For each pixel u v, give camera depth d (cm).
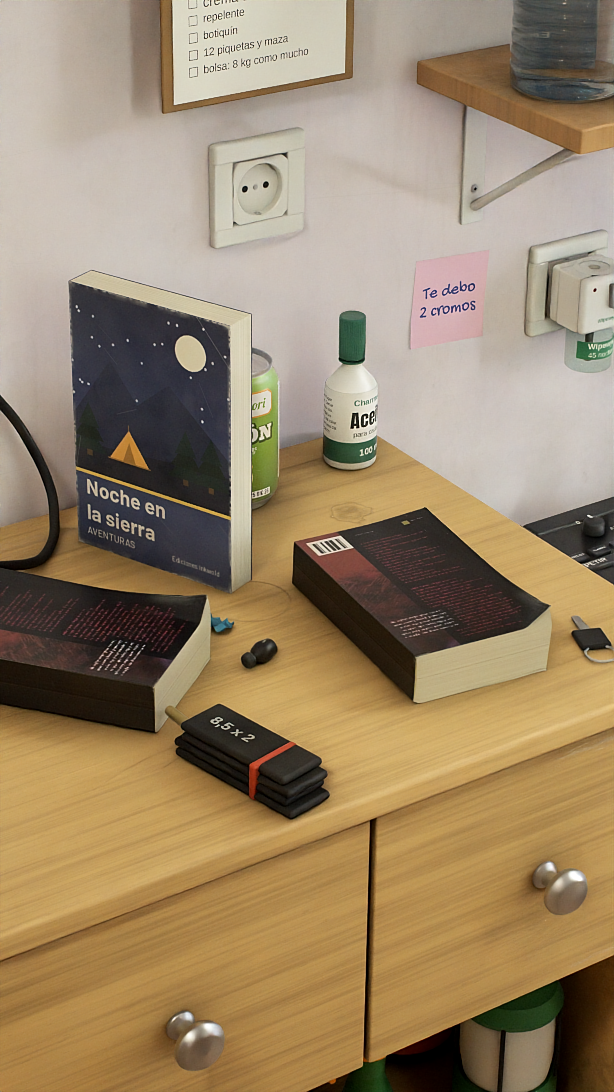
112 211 174.7
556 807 159.3
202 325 161.3
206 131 176.5
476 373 202.1
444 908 156.9
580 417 211.4
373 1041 158.3
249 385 164.1
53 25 165.7
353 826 148.8
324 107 181.8
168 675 153.8
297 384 191.4
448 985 160.4
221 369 161.9
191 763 150.4
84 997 141.5
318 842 147.5
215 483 166.4
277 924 148.4
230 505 166.4
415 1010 159.5
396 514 181.0
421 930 156.5
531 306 201.3
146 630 157.6
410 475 186.9
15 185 169.2
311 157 183.0
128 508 172.2
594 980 182.8
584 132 168.8
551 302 201.1
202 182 178.2
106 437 170.7
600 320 199.3
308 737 153.2
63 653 154.9
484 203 191.8
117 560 174.0
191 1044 143.9
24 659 154.2
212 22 168.1
